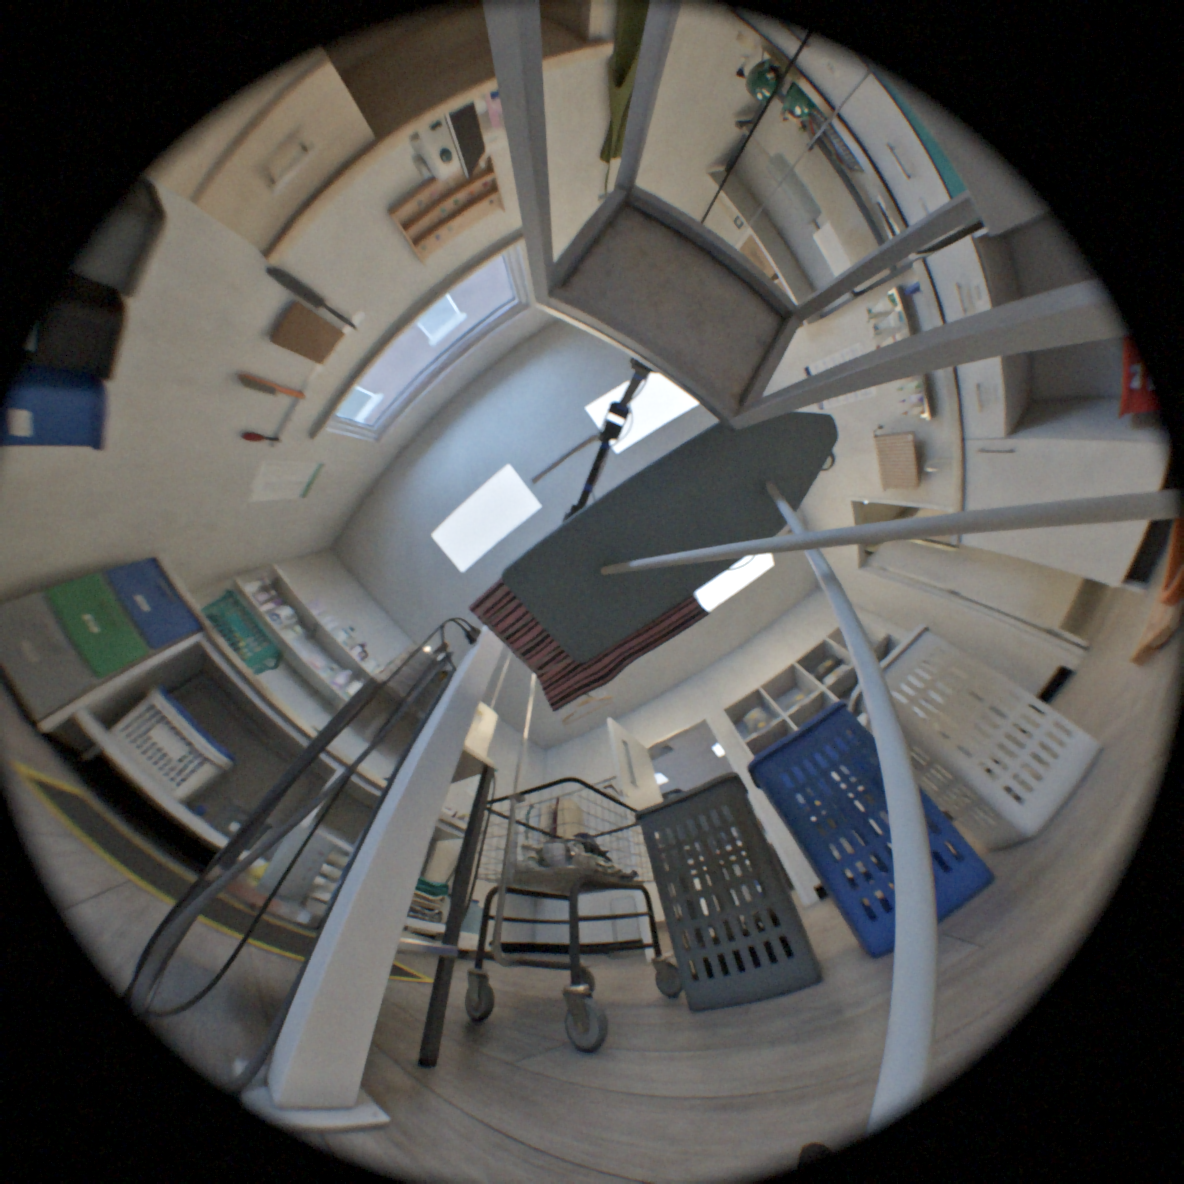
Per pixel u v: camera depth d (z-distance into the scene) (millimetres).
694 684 3176
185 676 611
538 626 703
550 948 1278
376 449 1685
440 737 446
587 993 209
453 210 420
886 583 1661
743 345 298
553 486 2267
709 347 304
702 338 298
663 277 250
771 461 519
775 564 2689
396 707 489
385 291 620
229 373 378
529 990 390
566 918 1506
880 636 1578
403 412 1566
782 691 2206
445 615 2750
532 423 2015
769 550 272
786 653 2547
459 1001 247
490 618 670
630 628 695
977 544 533
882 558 1766
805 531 312
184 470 439
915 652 460
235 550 1045
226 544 938
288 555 1688
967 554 1022
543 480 2238
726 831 521
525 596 641
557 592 641
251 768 795
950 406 398
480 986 247
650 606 671
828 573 231
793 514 364
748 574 2725
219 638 680
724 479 540
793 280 759
